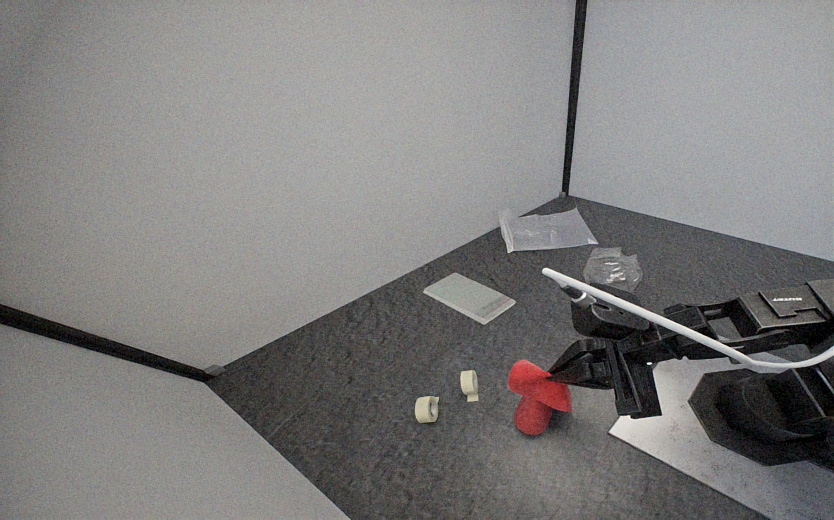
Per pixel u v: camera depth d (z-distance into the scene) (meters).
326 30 0.392
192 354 0.503
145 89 0.318
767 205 0.786
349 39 0.414
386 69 0.467
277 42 0.367
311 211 0.507
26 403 0.247
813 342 0.207
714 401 0.493
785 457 0.432
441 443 0.458
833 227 0.750
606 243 0.863
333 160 0.487
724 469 0.427
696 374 0.540
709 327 0.219
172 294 0.436
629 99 0.755
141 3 0.289
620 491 0.415
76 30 0.273
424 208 0.676
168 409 0.372
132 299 0.408
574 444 0.460
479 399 0.511
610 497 0.410
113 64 0.297
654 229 0.922
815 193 0.713
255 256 0.486
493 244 0.853
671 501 0.407
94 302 0.383
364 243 0.617
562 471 0.432
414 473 0.428
